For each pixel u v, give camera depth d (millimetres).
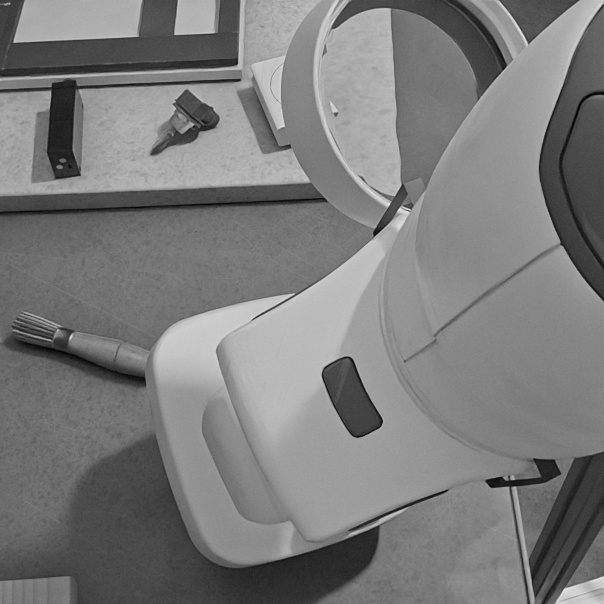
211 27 865
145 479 620
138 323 702
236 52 829
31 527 591
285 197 782
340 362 261
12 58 813
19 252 739
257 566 584
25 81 815
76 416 648
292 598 571
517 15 2303
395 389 259
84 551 583
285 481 256
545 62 160
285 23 895
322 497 253
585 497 867
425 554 594
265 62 819
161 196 766
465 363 198
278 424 259
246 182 767
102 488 613
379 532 604
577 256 148
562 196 150
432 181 211
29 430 638
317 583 578
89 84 826
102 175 765
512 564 591
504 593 578
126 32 856
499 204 162
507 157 161
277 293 726
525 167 156
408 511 614
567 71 156
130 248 748
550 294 154
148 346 689
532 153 155
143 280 728
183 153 784
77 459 626
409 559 592
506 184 160
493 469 252
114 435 640
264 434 260
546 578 1051
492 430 235
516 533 607
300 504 254
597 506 911
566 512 955
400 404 258
